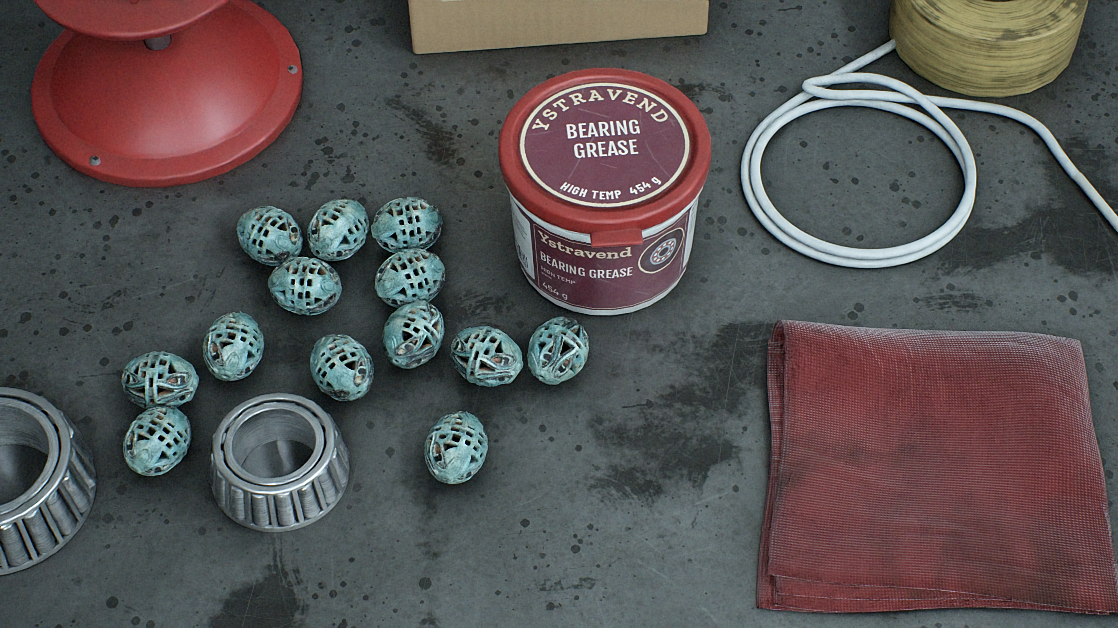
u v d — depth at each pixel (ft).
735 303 3.786
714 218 3.919
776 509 3.471
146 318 3.778
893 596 3.367
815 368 3.621
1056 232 3.887
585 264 3.637
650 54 4.204
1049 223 3.902
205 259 3.866
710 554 3.443
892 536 3.432
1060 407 3.555
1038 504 3.472
